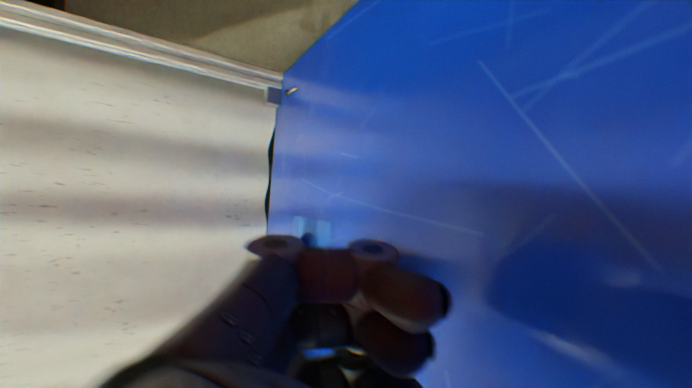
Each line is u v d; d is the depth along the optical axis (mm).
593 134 124
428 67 211
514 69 155
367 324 131
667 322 102
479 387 162
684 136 101
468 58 181
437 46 205
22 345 402
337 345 138
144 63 467
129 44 412
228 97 517
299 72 453
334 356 147
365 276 121
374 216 258
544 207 139
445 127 194
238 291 89
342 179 312
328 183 341
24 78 391
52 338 417
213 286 536
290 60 1474
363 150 280
